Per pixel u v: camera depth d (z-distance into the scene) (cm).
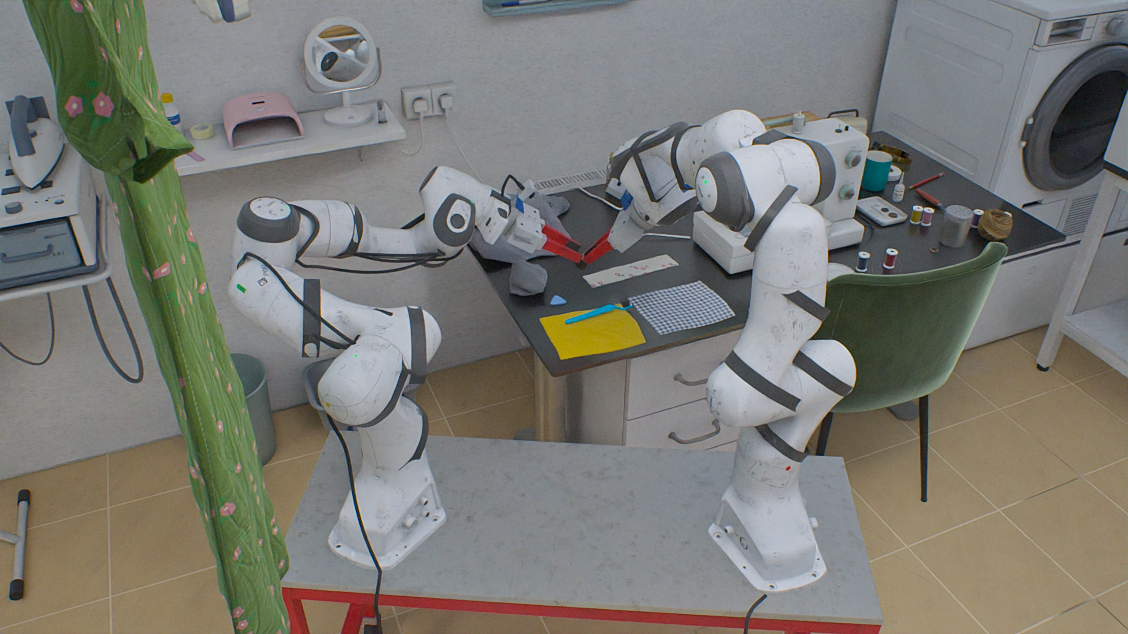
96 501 254.9
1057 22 253.9
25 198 186.0
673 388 218.5
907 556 240.2
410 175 263.4
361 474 158.4
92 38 58.4
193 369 79.5
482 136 266.1
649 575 153.9
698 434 231.6
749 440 149.1
